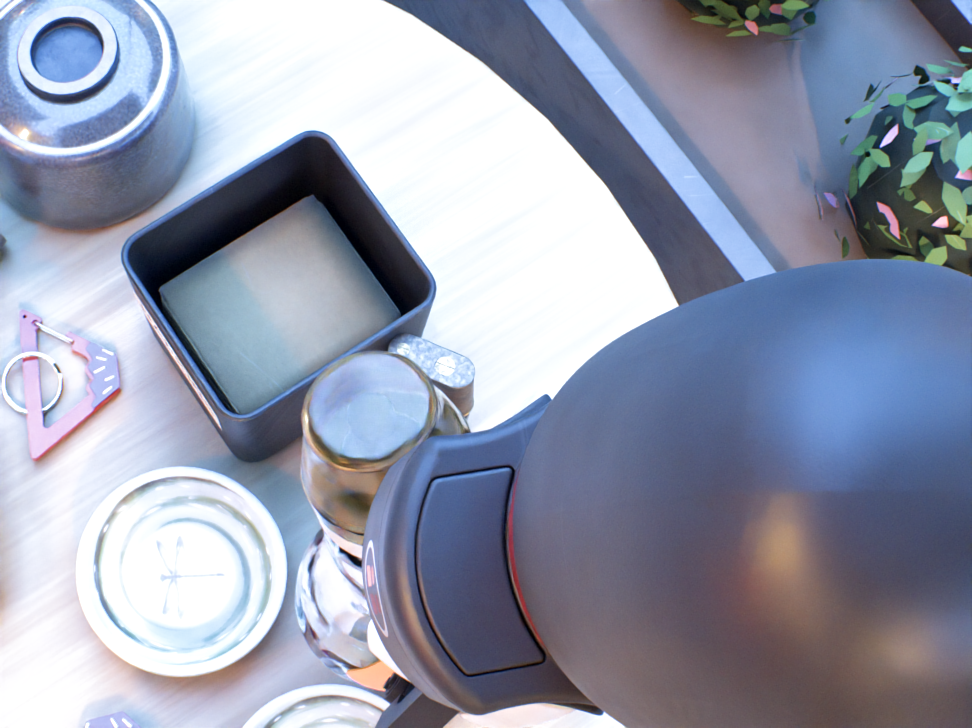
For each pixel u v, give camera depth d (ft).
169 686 2.571
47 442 2.646
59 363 2.714
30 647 2.569
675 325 1.021
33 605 2.590
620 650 0.998
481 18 4.600
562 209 2.869
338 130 2.880
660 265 4.510
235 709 2.569
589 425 1.034
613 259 2.849
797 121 4.306
